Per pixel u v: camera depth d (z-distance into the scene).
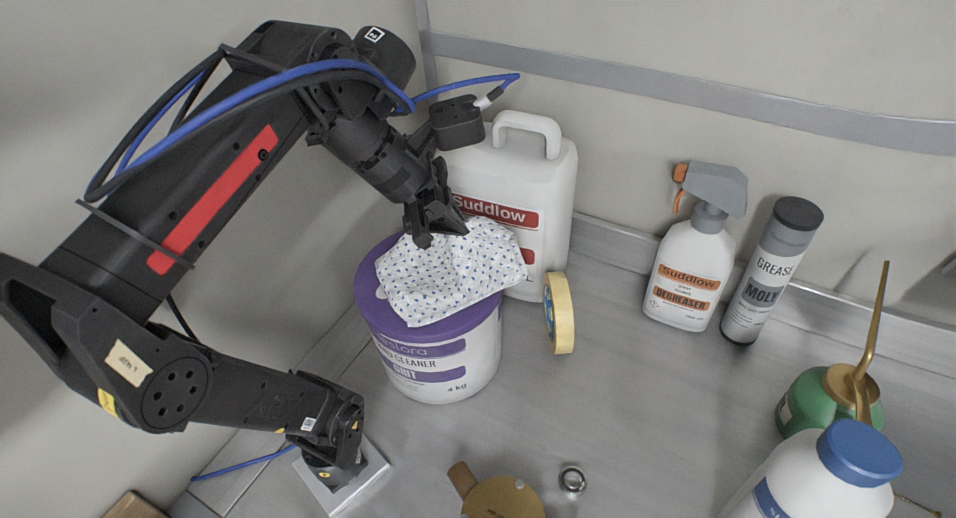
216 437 0.661
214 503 0.623
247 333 0.651
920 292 0.631
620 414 0.670
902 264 0.618
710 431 0.646
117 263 0.280
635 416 0.667
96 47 0.399
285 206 0.637
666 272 0.693
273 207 0.620
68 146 0.404
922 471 0.598
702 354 0.724
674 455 0.628
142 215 0.294
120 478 0.549
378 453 0.642
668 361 0.720
